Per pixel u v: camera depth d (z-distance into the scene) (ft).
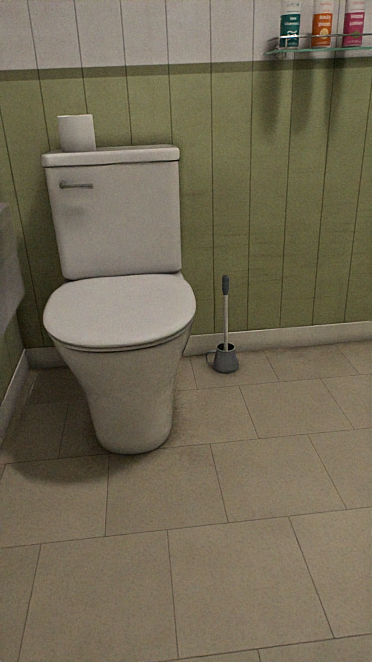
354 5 4.606
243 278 6.087
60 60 4.859
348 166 5.616
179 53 4.941
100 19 4.744
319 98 5.265
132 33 4.823
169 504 4.127
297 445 4.749
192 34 4.880
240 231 5.819
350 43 4.744
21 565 3.640
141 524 3.945
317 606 3.263
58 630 3.183
